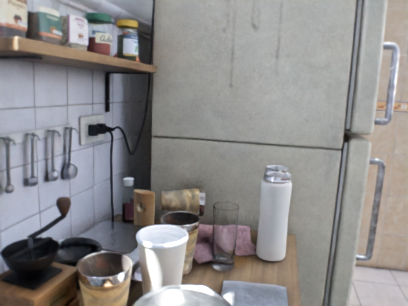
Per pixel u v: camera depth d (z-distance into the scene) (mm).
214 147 985
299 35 888
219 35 930
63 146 779
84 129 849
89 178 901
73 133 814
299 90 911
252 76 930
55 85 733
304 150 935
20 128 641
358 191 923
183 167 1014
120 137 1062
